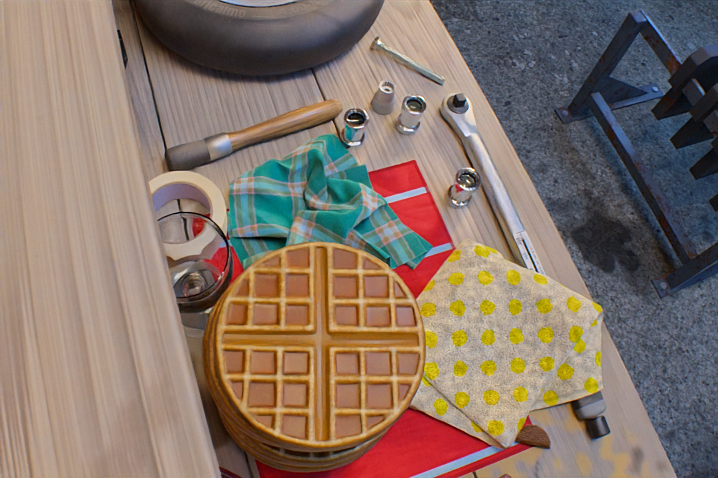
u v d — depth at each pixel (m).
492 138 0.821
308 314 0.508
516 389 0.630
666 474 0.603
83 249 0.196
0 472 0.160
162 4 0.817
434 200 0.772
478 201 0.772
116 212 0.203
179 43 0.819
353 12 0.822
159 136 0.811
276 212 0.755
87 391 0.173
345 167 0.790
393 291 0.517
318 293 0.519
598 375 0.636
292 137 0.814
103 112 0.222
